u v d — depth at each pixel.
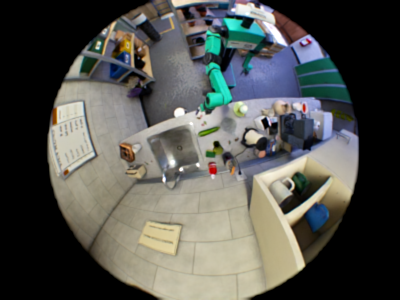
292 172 0.278
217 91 0.393
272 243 0.118
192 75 1.319
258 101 0.669
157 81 1.351
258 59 1.058
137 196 0.754
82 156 0.338
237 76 1.281
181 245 0.302
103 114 0.633
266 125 0.636
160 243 0.299
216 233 0.350
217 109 0.725
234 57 1.117
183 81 1.366
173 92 1.447
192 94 1.460
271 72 1.135
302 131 0.438
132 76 0.861
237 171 0.808
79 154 0.302
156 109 1.570
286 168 0.270
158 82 1.361
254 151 0.844
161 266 0.159
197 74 1.310
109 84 0.627
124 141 0.870
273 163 0.721
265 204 0.209
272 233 0.137
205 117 0.755
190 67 1.254
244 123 0.756
